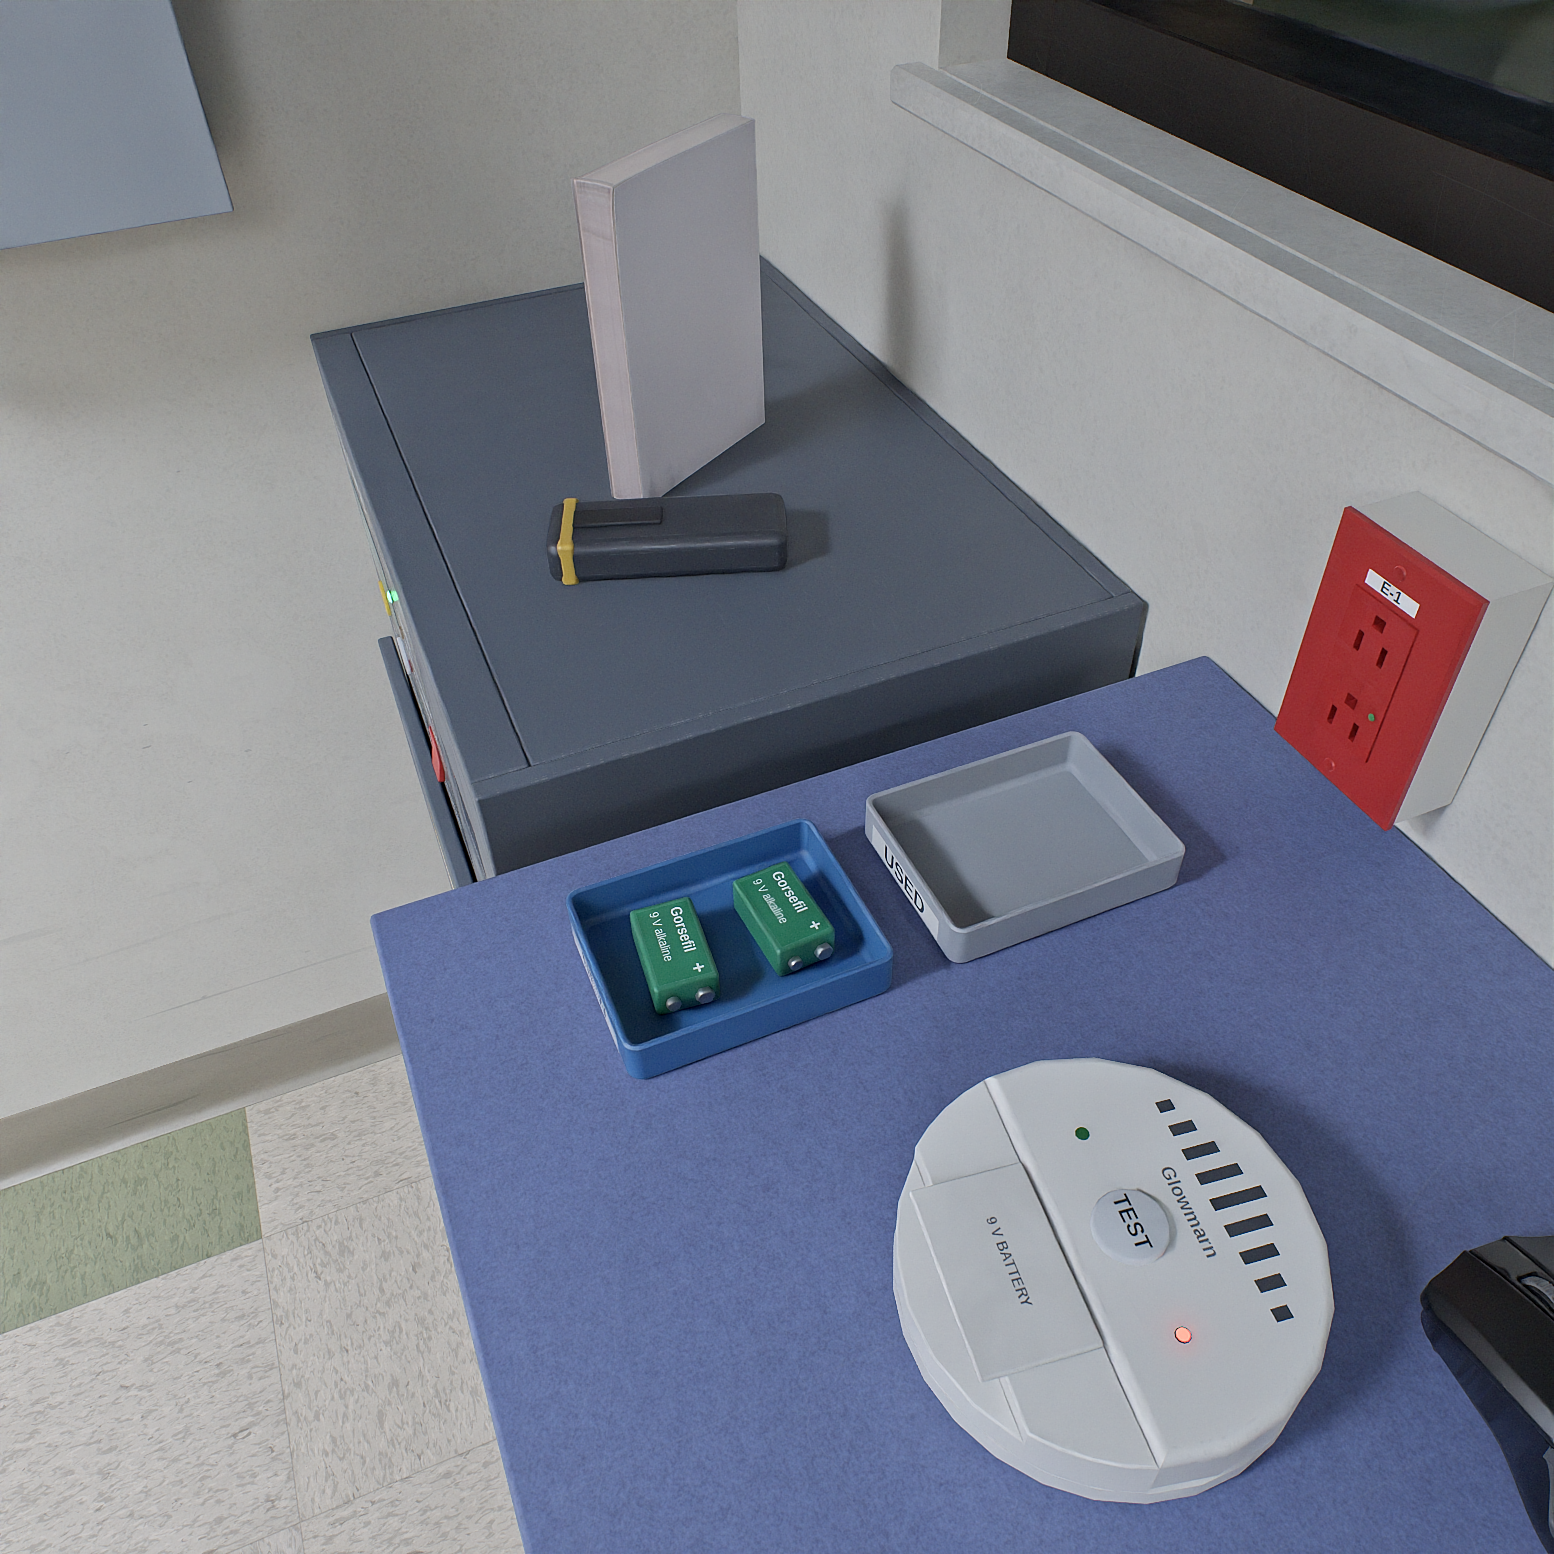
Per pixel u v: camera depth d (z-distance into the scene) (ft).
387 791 4.325
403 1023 1.637
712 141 2.287
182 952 4.418
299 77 2.923
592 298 2.284
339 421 2.878
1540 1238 1.314
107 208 2.626
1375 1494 1.204
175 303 3.120
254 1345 4.283
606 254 2.209
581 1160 1.487
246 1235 4.574
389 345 3.127
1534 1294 1.243
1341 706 1.705
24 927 4.097
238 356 3.255
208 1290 4.428
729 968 1.677
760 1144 1.495
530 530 2.489
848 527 2.463
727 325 2.534
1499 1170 1.442
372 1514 3.893
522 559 2.415
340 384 2.979
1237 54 1.922
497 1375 1.309
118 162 2.582
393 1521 3.877
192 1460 4.021
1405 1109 1.503
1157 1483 1.155
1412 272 1.657
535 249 3.378
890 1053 1.582
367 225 3.179
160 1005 4.531
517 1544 3.821
